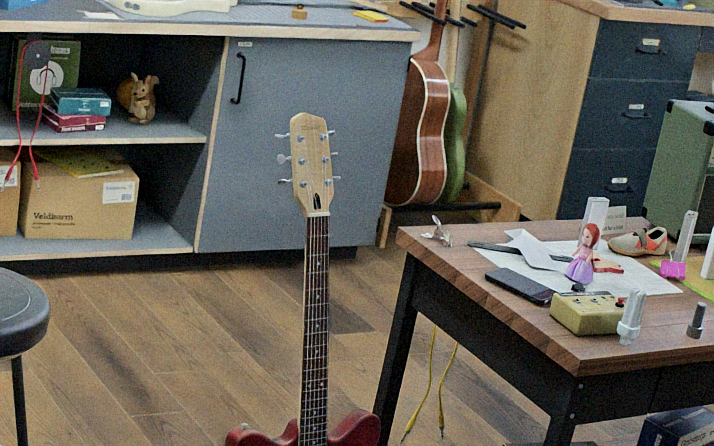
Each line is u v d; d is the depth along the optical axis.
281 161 2.609
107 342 4.088
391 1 5.112
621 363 2.496
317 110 4.511
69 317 4.212
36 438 3.555
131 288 4.448
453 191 5.067
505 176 5.320
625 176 5.087
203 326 4.251
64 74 4.490
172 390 3.862
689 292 2.805
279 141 4.505
